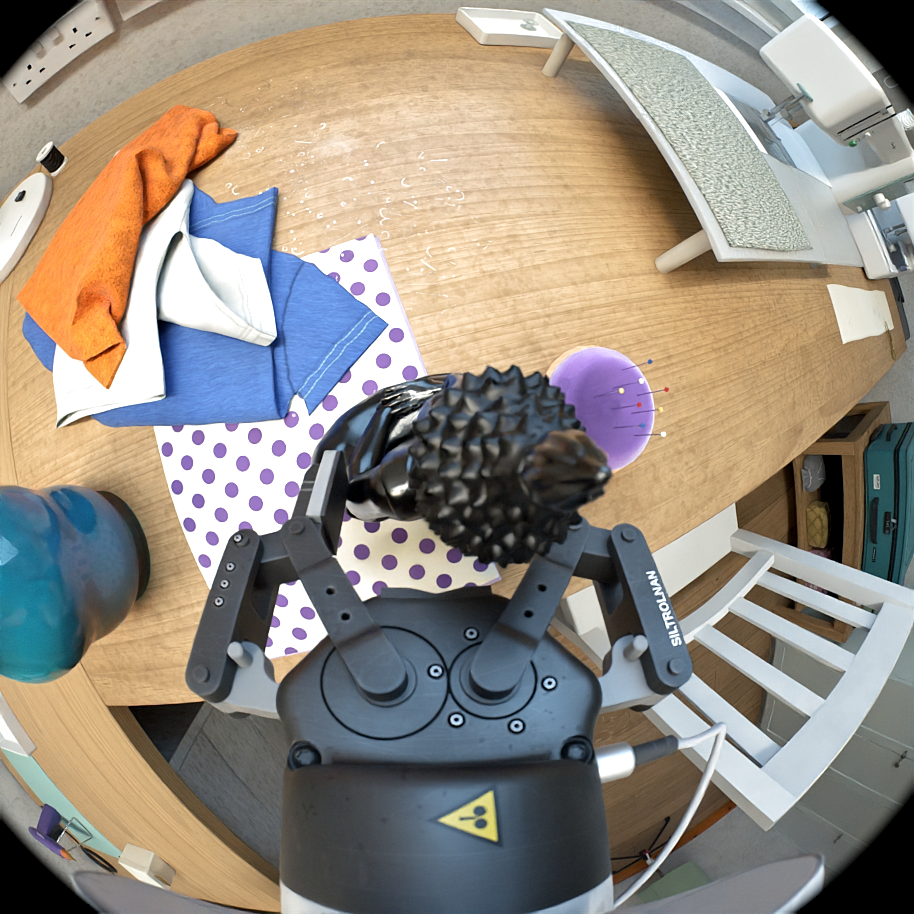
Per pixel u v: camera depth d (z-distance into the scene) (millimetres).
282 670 229
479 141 252
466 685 85
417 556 243
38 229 179
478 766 53
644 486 272
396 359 241
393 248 242
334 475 145
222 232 212
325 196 233
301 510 135
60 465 198
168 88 198
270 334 206
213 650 86
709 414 284
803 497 1113
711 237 193
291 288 226
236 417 215
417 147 244
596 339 265
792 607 1261
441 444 79
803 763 174
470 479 75
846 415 1099
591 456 54
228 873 203
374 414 204
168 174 181
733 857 822
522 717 78
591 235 266
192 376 208
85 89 134
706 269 288
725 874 715
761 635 1248
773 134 213
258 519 227
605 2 232
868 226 312
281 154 226
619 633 109
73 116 158
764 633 1252
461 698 83
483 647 86
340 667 88
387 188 241
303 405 232
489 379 81
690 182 189
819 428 322
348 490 163
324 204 233
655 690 84
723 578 1180
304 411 232
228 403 213
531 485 60
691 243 228
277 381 227
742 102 218
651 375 273
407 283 243
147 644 211
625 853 1187
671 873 825
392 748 72
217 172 218
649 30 278
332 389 235
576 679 85
